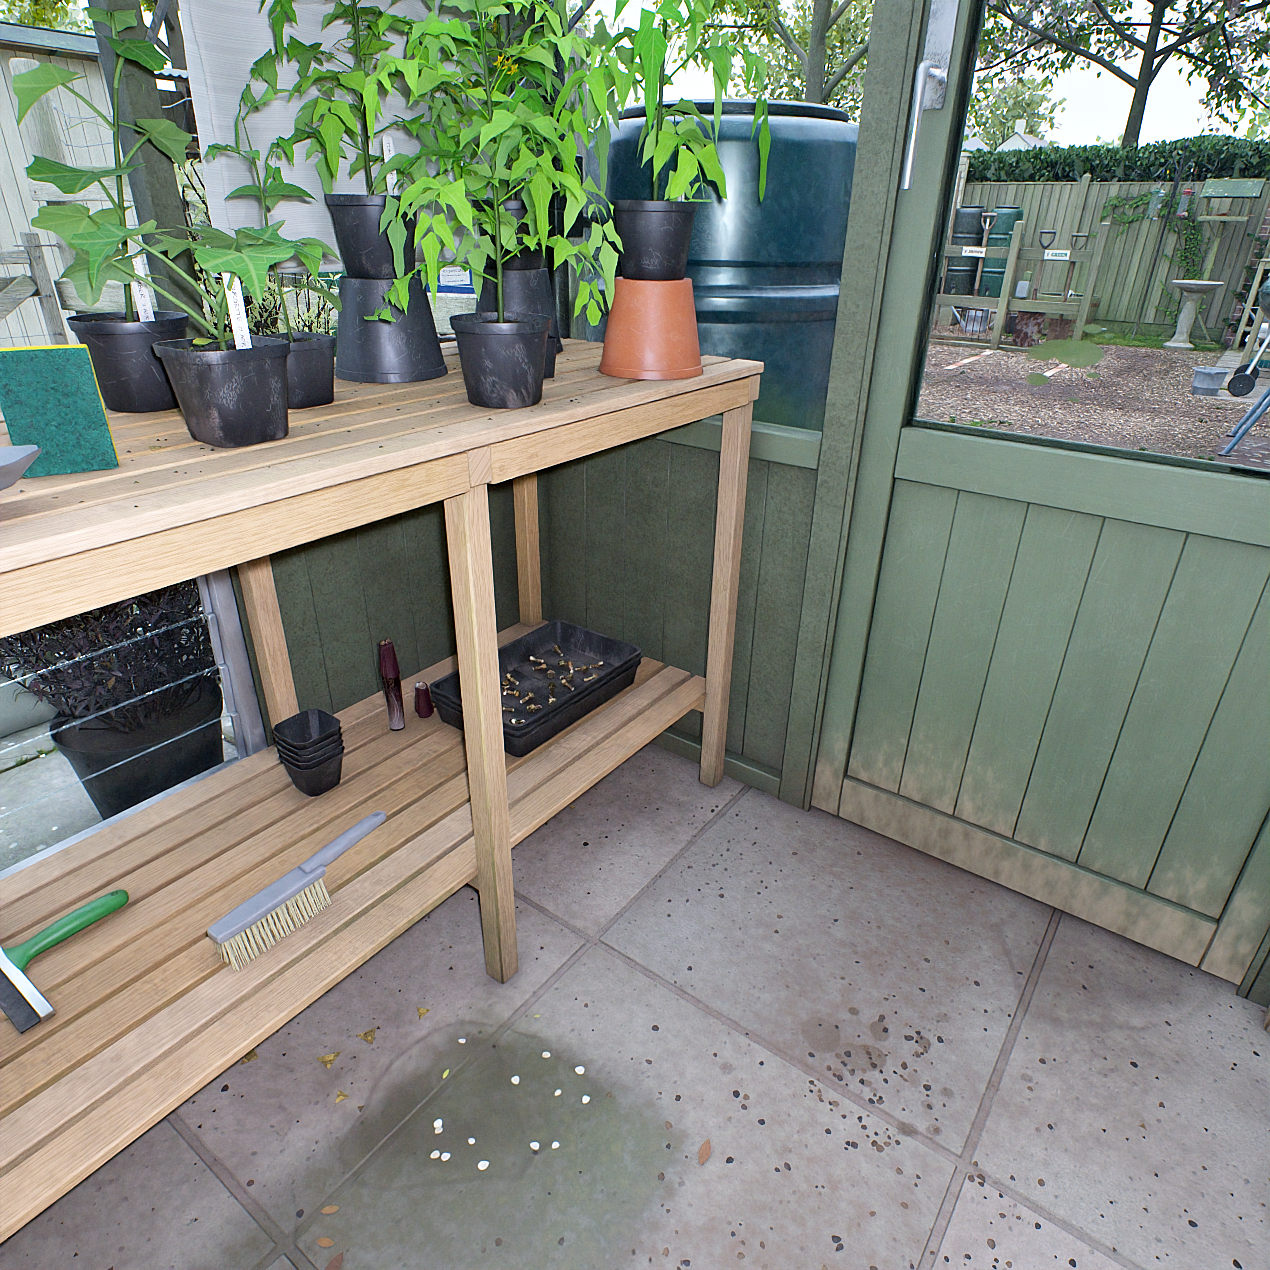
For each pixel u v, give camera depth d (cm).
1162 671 127.4
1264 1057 125.6
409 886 121.9
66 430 76.2
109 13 90.8
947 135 117.8
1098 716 135.5
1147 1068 123.7
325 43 124.9
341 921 115.8
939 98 116.3
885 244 126.5
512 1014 130.4
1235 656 120.8
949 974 138.5
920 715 154.8
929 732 154.9
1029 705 141.7
